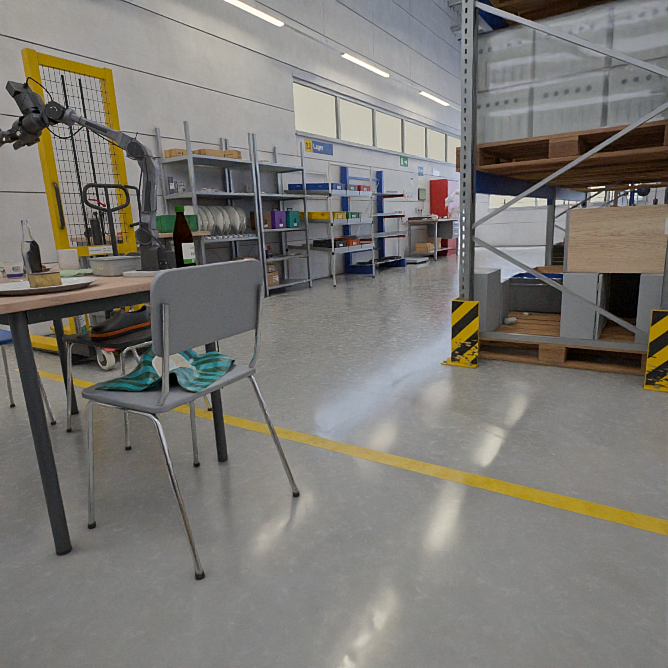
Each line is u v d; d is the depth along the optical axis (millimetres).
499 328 3278
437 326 4095
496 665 982
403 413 2286
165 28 5299
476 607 1130
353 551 1344
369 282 7304
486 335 2967
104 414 2462
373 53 8238
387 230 10058
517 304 3800
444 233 11150
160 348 1194
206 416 2368
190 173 5124
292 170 6809
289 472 1617
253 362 1541
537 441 1939
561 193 5441
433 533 1403
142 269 1732
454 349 3009
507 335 2897
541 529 1398
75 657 1049
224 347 3733
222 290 1339
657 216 2543
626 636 1034
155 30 5199
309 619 1119
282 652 1036
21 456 2033
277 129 6959
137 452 2016
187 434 2170
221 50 5979
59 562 1358
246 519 1515
